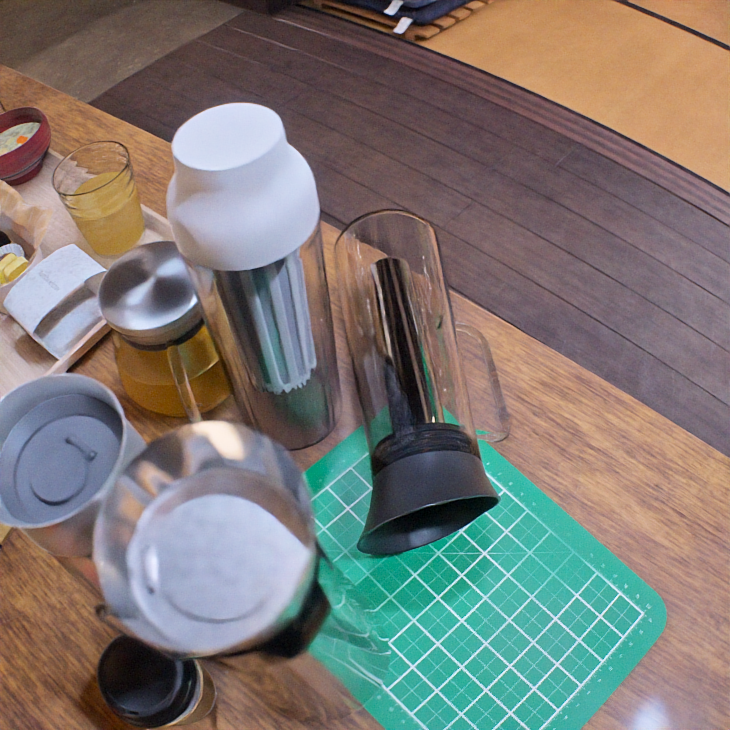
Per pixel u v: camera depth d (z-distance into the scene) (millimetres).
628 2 2347
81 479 309
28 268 625
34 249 662
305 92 1960
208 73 2063
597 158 1754
